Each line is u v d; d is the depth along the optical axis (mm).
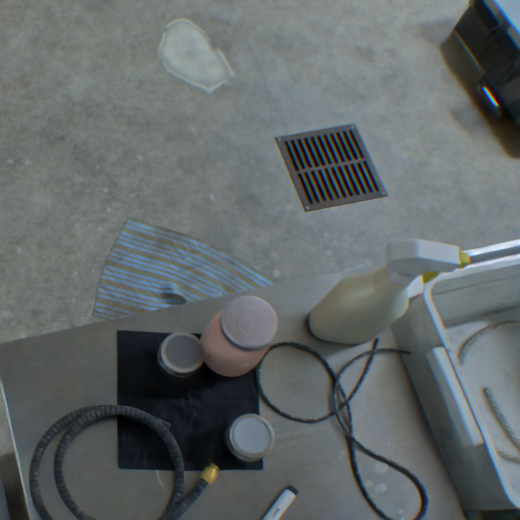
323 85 2270
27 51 2301
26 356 989
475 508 973
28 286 2009
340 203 2113
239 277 2024
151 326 1006
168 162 2157
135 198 2112
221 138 2191
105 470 936
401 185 2142
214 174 2145
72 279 2018
